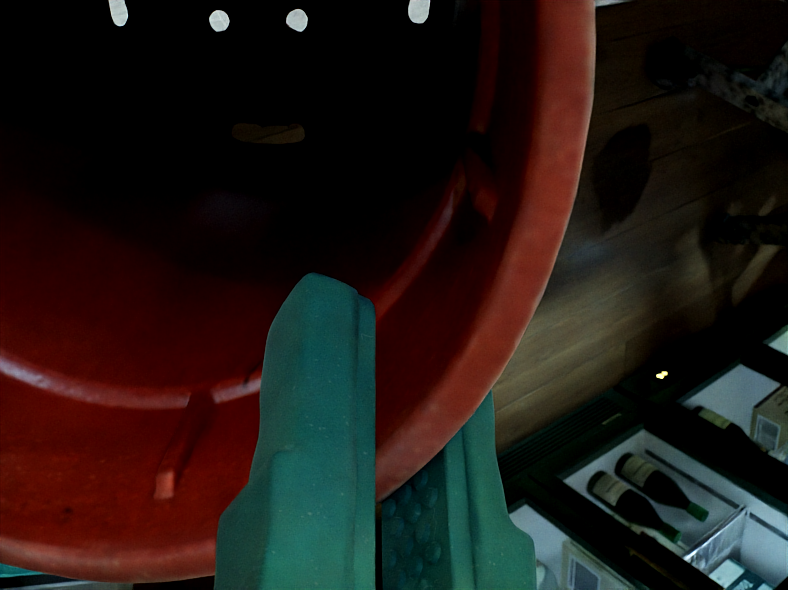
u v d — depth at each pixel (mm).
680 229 2307
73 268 193
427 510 109
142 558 127
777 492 1865
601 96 1941
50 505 139
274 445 104
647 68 2001
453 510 105
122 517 135
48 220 200
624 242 2178
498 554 103
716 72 1861
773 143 2450
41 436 153
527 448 2156
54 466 147
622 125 2018
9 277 180
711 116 2217
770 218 2185
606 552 1792
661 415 2192
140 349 174
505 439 2180
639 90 2011
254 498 95
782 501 1843
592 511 1912
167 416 158
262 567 85
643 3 1916
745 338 2462
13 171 200
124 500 139
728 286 2566
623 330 2312
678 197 2251
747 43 2207
